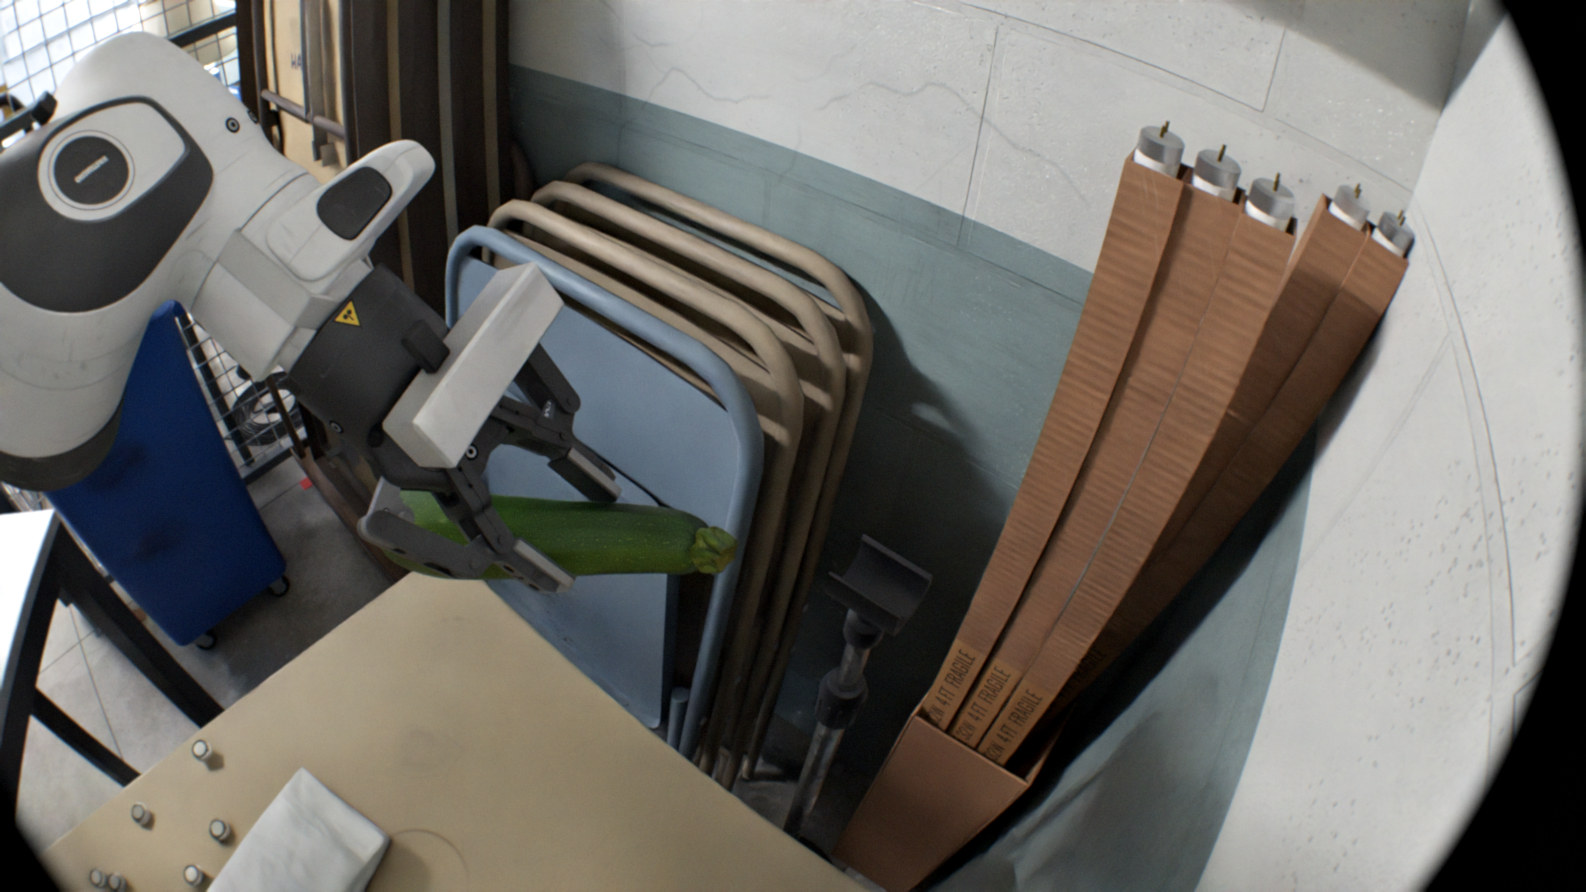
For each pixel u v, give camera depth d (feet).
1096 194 1.661
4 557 1.421
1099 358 1.361
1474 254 0.683
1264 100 1.255
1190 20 1.282
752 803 3.889
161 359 3.141
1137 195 1.152
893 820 2.876
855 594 1.326
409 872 1.076
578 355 2.441
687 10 2.181
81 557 1.711
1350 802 0.463
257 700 1.292
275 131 3.493
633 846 1.176
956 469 2.423
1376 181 1.142
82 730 2.372
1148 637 2.180
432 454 0.857
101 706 3.625
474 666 1.439
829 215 2.255
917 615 2.945
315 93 2.777
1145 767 1.312
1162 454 1.354
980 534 2.491
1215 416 1.233
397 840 1.122
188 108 0.792
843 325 2.347
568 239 2.438
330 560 4.965
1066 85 1.569
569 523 1.223
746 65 2.157
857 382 2.364
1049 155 1.694
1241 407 1.442
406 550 1.008
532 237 2.895
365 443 1.006
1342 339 1.187
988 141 1.787
